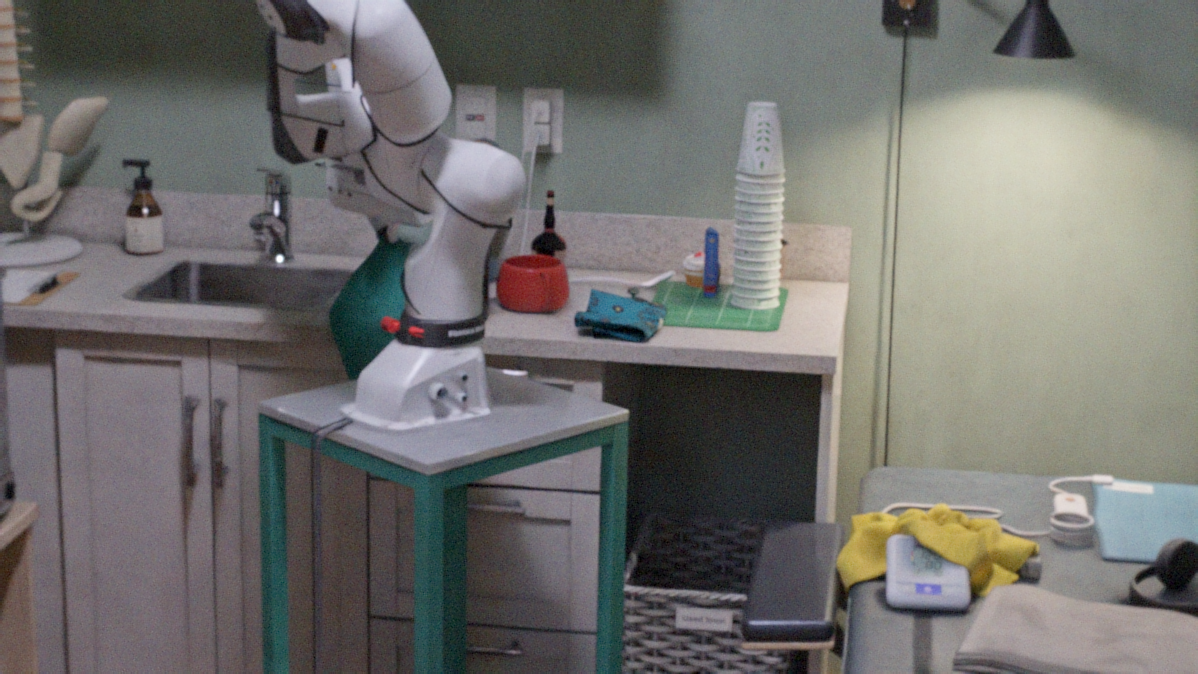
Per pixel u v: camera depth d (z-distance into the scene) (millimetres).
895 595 3097
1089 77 3743
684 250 3898
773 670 3604
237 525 3636
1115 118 3754
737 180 3869
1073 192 3795
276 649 3269
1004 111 3776
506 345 3473
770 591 3191
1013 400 3899
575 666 3617
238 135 3971
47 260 3862
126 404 3618
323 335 3510
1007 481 3661
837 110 3814
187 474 3578
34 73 3994
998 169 3802
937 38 3761
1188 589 3203
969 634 2914
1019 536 3403
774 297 3678
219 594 3671
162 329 3545
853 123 3816
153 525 3665
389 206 3451
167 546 3671
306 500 3617
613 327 3458
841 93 3806
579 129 3884
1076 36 3729
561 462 3533
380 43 2903
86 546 3682
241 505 3633
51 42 3976
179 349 3573
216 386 3580
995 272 3847
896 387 3922
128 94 3980
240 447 3609
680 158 3873
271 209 3892
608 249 3916
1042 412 3898
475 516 3584
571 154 3897
